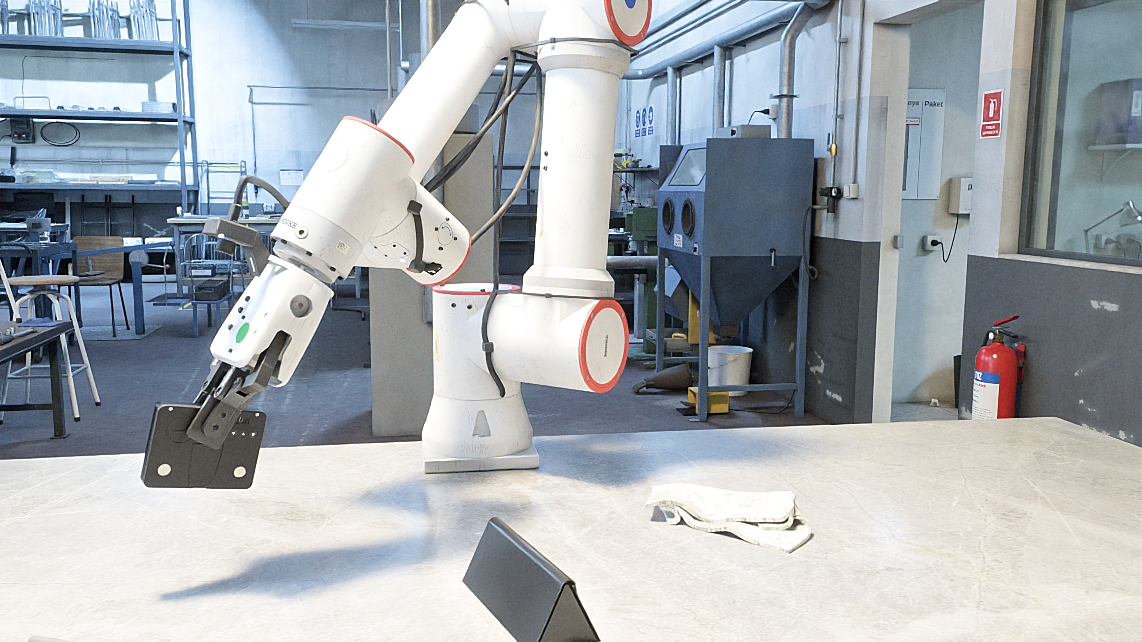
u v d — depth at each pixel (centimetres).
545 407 553.8
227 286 847.9
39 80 1244.6
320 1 1280.1
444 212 100.2
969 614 83.5
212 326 859.9
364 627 80.1
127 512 108.0
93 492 114.9
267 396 579.0
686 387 593.4
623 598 85.9
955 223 564.8
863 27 475.4
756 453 132.6
